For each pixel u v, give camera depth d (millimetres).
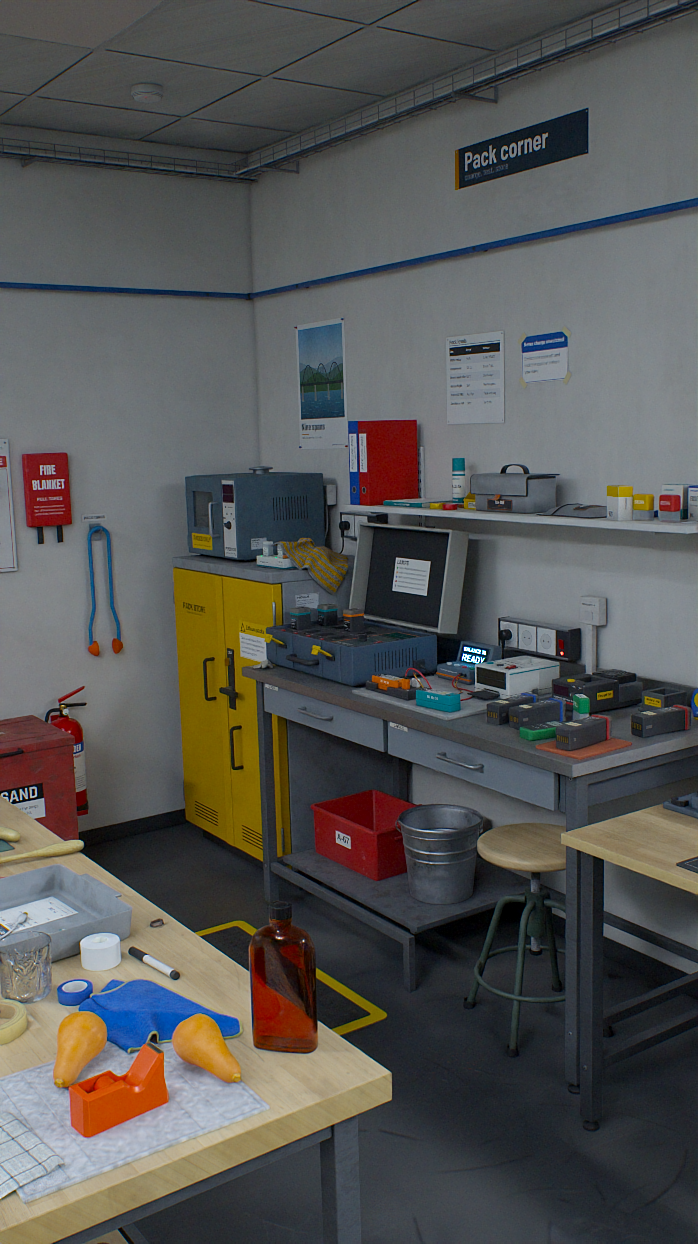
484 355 4032
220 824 4835
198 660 4829
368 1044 3377
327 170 4660
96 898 2165
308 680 3967
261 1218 2643
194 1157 1449
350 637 4041
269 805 4283
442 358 4220
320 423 4901
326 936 4104
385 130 4336
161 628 5154
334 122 4298
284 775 4408
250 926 4198
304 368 4952
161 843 5081
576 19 3522
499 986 3705
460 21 3523
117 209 4822
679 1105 3036
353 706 3664
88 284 4789
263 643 4378
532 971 3800
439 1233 2578
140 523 5040
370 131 4409
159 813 5254
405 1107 3059
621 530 3623
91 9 3310
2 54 3713
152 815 5235
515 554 4024
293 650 4088
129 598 5052
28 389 4700
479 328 4043
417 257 4269
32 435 4730
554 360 3769
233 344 5193
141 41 3625
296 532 4743
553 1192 2705
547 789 3031
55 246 4695
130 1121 1510
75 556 4892
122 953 2009
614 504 3329
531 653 3934
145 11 3337
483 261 3989
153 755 5204
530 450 3907
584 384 3679
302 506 4745
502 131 3846
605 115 3490
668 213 3345
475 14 3466
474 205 3994
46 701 4893
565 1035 3097
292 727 4403
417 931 3682
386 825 4441
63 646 4908
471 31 3615
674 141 3300
